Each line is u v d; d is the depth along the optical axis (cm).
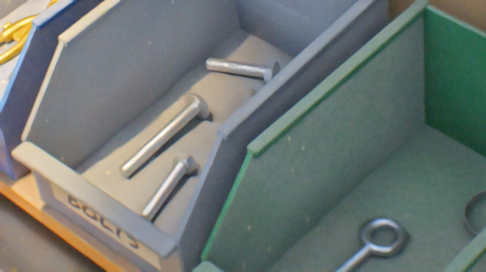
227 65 101.2
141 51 97.0
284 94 85.1
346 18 87.6
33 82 93.9
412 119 93.6
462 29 86.1
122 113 98.2
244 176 80.3
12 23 110.0
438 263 85.9
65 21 93.7
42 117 91.3
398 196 90.5
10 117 93.6
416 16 87.2
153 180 94.7
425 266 85.8
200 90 101.0
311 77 86.9
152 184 94.4
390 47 86.9
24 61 92.3
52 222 94.2
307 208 87.8
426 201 89.9
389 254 86.4
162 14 97.2
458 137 93.1
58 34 93.7
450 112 92.2
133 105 98.9
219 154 81.9
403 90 90.8
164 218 91.9
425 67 91.4
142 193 93.9
